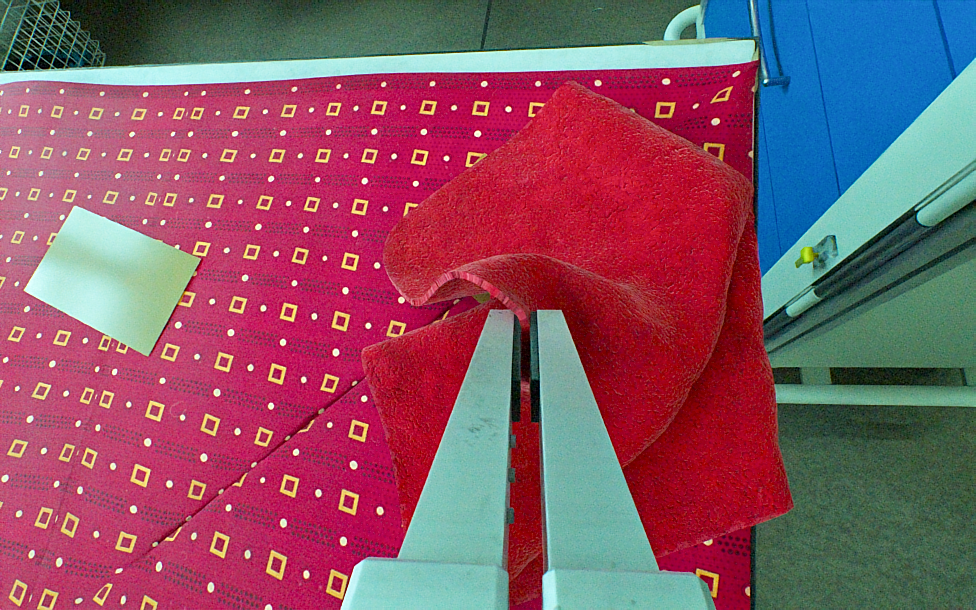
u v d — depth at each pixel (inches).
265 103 9.58
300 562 7.08
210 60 61.91
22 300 9.61
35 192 10.32
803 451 36.80
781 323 21.83
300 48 59.10
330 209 8.60
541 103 8.25
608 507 3.03
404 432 7.04
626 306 5.91
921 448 35.31
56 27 70.71
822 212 18.96
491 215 7.64
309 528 7.18
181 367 8.37
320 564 7.01
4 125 10.91
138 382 8.48
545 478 3.26
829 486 35.87
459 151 8.33
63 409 8.70
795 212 21.47
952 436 35.12
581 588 2.45
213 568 7.33
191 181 9.47
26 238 10.04
